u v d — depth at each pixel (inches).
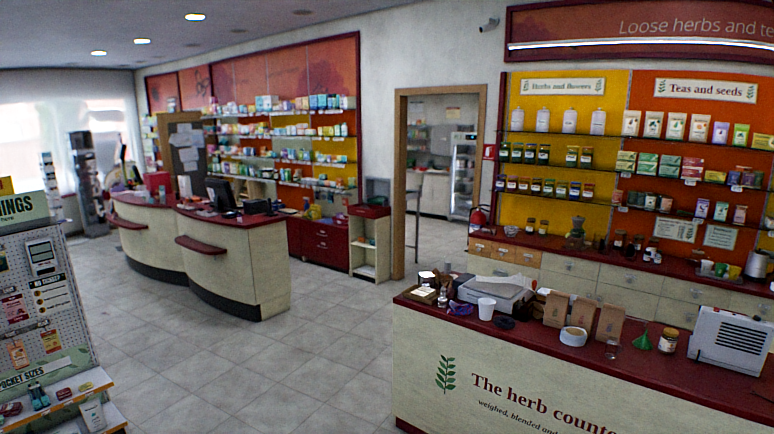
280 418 106.76
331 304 172.49
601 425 67.45
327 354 135.96
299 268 214.44
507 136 143.42
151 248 192.47
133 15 150.05
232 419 106.19
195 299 178.36
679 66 105.11
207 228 154.63
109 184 213.71
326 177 199.73
